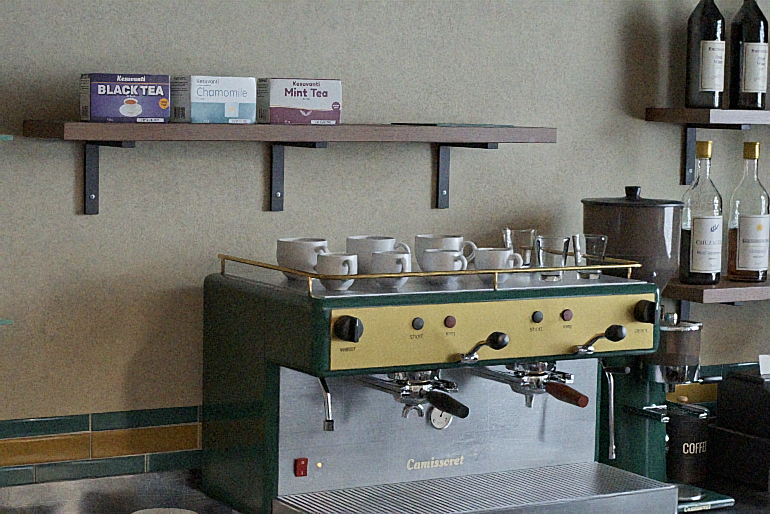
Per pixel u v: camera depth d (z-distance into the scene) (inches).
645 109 137.35
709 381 127.97
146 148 116.24
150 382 117.91
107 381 116.32
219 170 119.10
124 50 114.82
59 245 113.75
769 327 146.15
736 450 134.72
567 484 115.16
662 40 137.60
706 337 142.70
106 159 114.87
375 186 125.48
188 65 117.24
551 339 112.04
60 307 114.17
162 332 118.03
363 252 115.09
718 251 134.97
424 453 115.40
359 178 124.74
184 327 118.83
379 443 113.55
